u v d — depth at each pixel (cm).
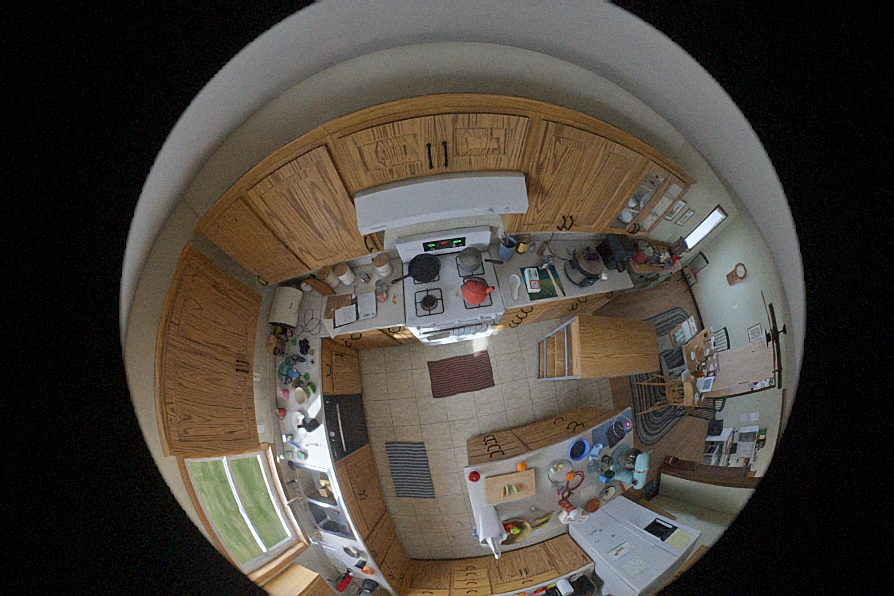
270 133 34.8
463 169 70.0
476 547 127.1
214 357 47.3
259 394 96.1
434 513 151.6
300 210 62.9
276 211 56.7
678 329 186.0
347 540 68.1
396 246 140.0
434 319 144.8
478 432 193.3
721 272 157.1
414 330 154.4
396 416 198.1
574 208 94.8
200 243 43.3
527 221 104.9
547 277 157.4
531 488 96.9
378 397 205.1
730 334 139.2
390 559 80.6
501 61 34.8
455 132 51.9
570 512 72.9
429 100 37.6
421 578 70.8
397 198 69.5
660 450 156.8
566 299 160.5
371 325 141.7
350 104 44.0
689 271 232.4
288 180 47.0
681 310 247.3
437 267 155.1
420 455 181.6
